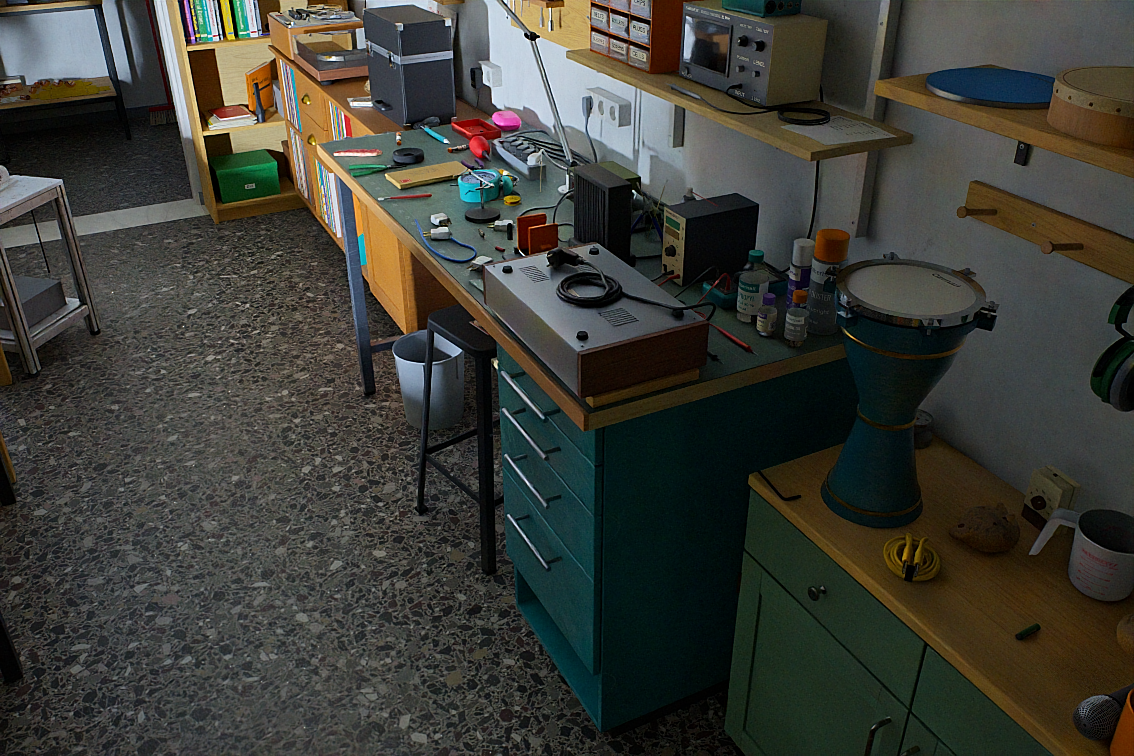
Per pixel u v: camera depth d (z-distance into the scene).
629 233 2.195
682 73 2.111
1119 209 1.473
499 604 2.585
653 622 2.058
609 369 1.708
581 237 2.291
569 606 2.078
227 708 2.288
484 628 2.509
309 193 4.774
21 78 6.327
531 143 2.912
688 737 2.210
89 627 2.517
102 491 3.023
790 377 1.913
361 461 3.155
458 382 3.271
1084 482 1.644
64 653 2.439
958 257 1.777
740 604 1.945
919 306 1.487
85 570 2.707
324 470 3.113
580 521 1.909
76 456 3.188
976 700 1.400
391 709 2.284
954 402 1.868
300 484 3.049
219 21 4.640
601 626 1.994
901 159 1.845
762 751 2.014
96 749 2.187
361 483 3.052
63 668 2.396
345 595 2.617
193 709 2.285
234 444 3.244
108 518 2.907
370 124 3.459
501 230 2.437
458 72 3.782
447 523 2.879
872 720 1.651
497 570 2.700
